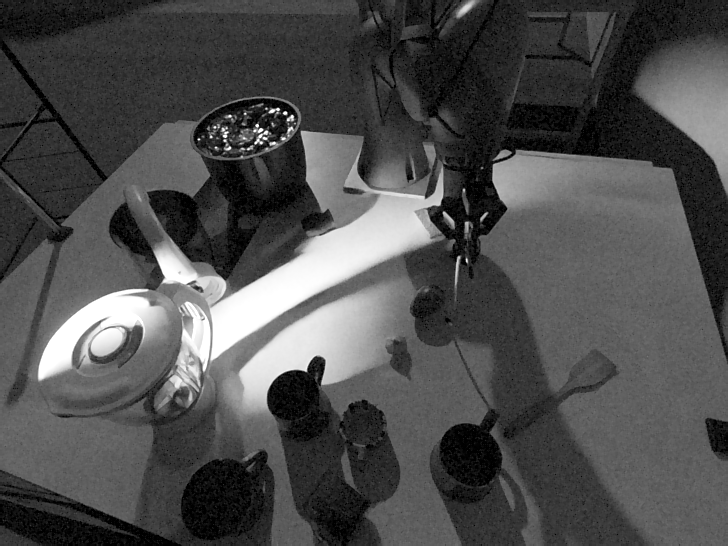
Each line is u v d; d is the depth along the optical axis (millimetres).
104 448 817
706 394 768
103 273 1129
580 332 874
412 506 700
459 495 669
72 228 1256
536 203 1134
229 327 973
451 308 945
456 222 636
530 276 980
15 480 1471
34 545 769
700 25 1484
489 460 718
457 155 533
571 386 796
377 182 1214
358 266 1053
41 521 986
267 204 1162
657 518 655
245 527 666
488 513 683
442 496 705
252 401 849
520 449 740
